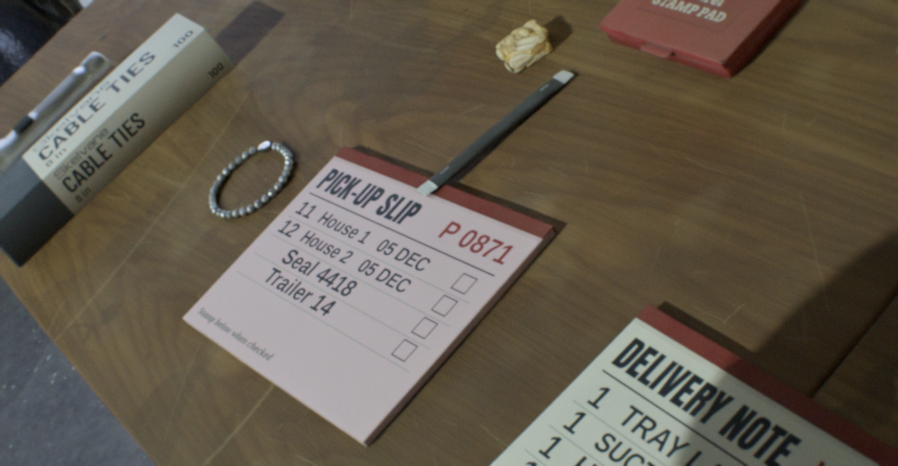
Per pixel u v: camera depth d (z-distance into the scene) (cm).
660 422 58.0
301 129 91.3
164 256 89.4
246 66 101.8
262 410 73.4
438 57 88.5
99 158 99.6
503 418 63.8
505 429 63.3
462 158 78.1
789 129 66.9
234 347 77.6
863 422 53.0
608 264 67.2
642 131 72.8
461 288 70.9
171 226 91.6
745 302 60.8
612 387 60.9
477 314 69.1
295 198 84.9
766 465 53.6
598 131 74.8
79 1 327.0
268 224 85.5
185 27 102.4
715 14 74.1
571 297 67.0
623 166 71.7
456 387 66.9
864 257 58.8
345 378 70.8
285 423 71.7
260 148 91.6
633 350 61.7
